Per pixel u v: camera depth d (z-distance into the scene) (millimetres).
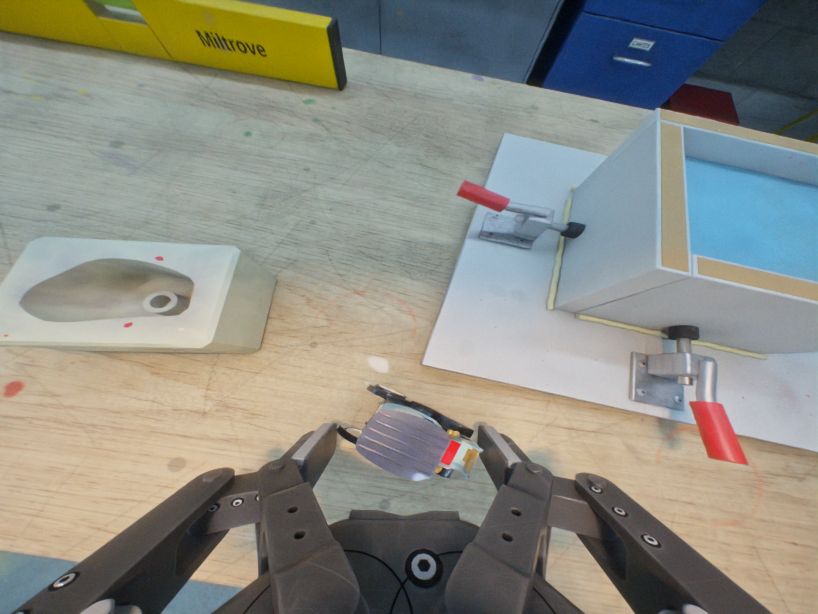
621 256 121
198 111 224
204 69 245
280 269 176
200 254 126
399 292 178
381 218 199
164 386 144
